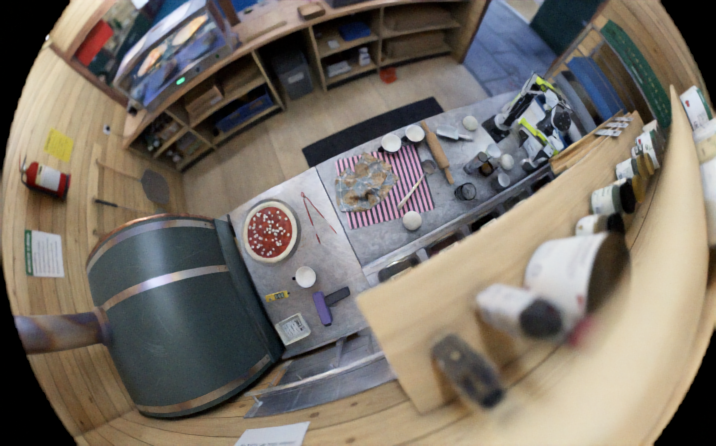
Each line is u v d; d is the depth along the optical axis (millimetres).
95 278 425
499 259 329
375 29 1612
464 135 1071
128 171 1165
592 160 358
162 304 521
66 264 396
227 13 1082
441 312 318
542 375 223
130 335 412
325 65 2062
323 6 1236
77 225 549
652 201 285
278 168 2016
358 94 2134
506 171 1061
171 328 508
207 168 2035
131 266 489
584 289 180
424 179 1052
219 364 573
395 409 340
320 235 1019
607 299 171
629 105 617
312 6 1192
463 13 1570
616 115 450
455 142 1085
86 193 664
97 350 410
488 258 330
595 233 263
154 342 448
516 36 2388
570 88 824
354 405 404
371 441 265
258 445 291
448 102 2118
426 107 2102
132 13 1871
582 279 188
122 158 1098
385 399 389
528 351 302
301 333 948
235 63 1684
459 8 1559
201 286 679
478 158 898
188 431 330
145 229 563
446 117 1109
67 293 346
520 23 2483
